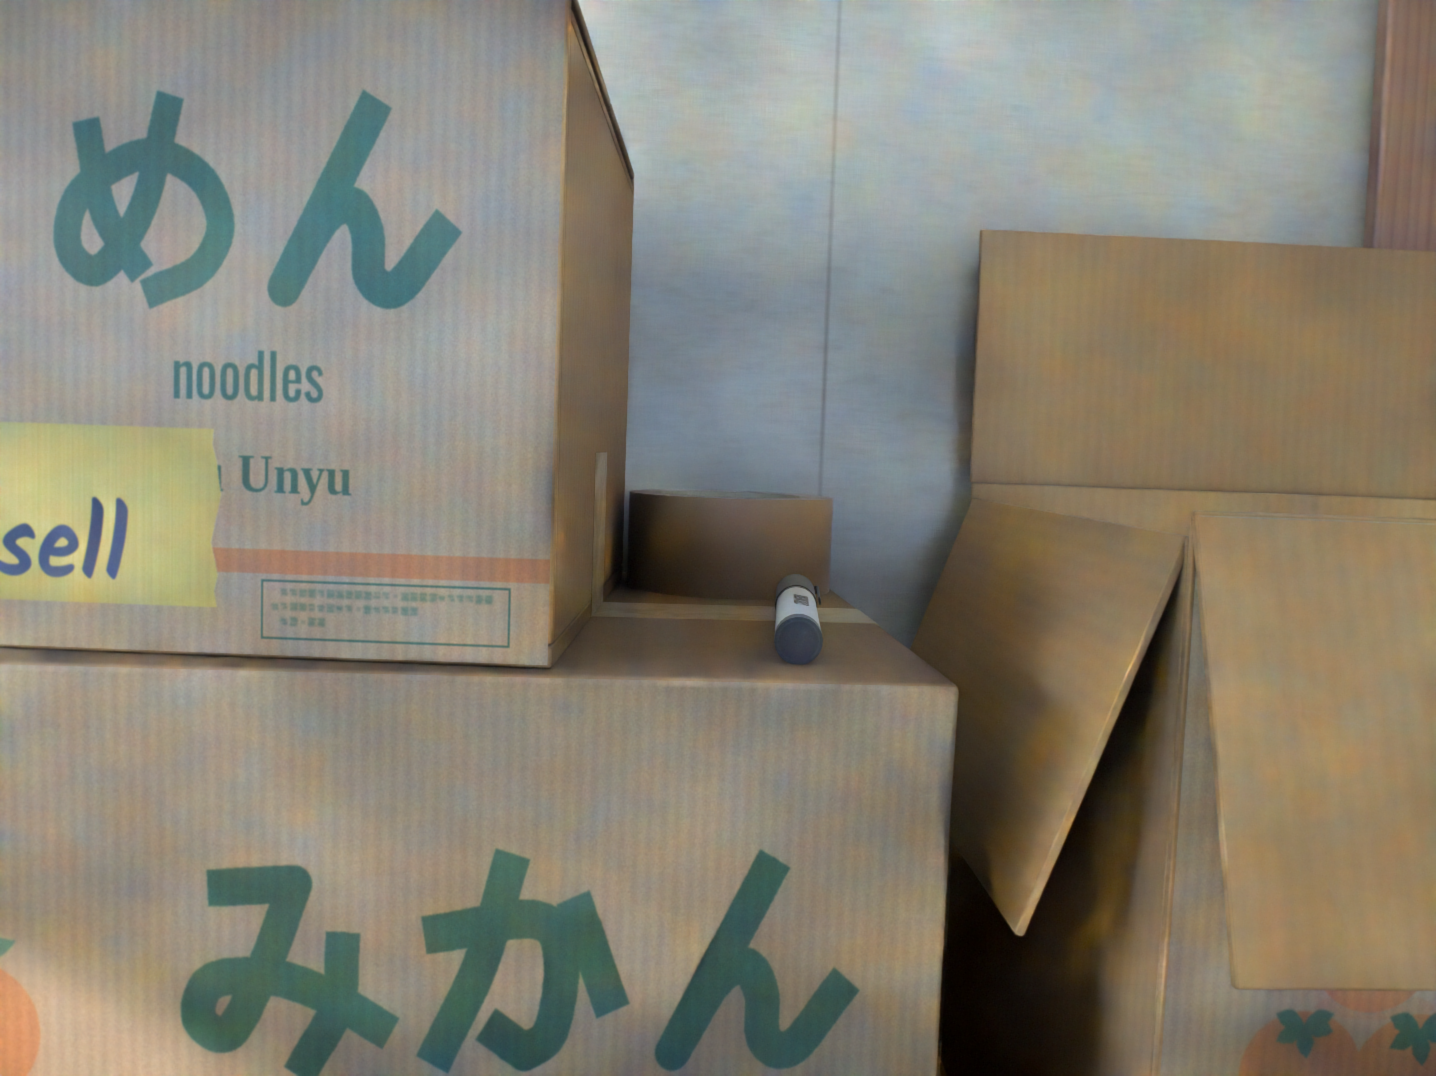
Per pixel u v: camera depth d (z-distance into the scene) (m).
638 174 0.703
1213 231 0.722
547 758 0.378
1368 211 0.723
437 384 0.378
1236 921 0.348
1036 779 0.431
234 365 0.378
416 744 0.375
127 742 0.369
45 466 0.381
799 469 0.720
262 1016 0.377
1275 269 0.684
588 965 0.384
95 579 0.383
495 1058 0.384
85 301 0.377
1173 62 0.713
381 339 0.377
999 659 0.523
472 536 0.382
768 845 0.386
